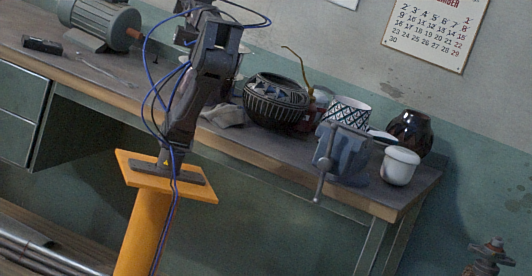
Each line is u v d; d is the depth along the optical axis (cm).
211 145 306.7
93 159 388.1
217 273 379.9
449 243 351.0
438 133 346.0
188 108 275.8
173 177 284.2
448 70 341.6
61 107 330.6
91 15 348.2
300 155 311.0
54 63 319.9
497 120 339.3
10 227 375.6
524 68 333.9
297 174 299.8
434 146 347.2
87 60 335.4
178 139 283.7
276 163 301.2
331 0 349.2
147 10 371.4
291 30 356.0
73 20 352.7
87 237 394.5
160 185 277.0
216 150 308.3
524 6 330.7
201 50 263.2
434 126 346.1
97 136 362.1
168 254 384.9
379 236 297.0
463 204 347.3
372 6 345.9
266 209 369.8
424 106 346.0
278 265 371.9
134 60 354.8
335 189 296.9
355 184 298.3
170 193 276.6
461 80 340.8
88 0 350.5
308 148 320.9
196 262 381.9
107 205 389.5
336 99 321.5
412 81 345.9
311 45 354.7
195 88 270.6
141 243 287.1
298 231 367.3
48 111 324.1
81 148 354.5
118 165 385.3
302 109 322.7
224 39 269.4
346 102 330.2
